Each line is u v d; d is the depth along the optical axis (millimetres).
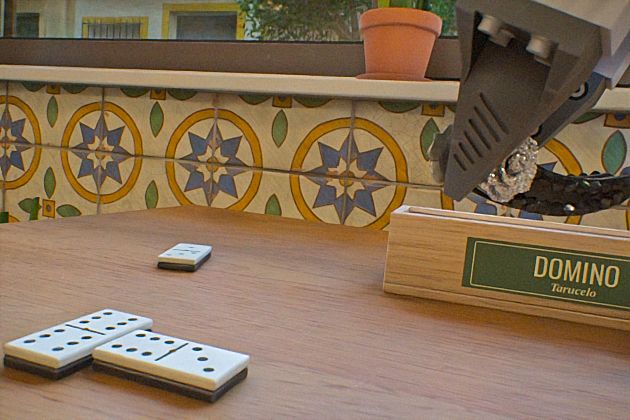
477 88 156
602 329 277
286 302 273
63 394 155
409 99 593
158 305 248
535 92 148
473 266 297
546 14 125
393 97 598
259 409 157
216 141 720
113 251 357
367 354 210
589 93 191
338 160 661
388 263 311
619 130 551
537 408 175
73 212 817
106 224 466
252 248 415
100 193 796
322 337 225
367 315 263
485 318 277
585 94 192
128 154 773
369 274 359
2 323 207
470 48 146
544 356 226
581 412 175
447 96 576
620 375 212
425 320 263
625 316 278
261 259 376
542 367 213
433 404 171
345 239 507
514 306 293
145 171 765
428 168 623
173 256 320
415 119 624
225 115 713
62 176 820
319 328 236
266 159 696
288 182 687
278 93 652
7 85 847
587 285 281
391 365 201
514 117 152
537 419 167
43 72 774
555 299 286
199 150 731
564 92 144
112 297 254
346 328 240
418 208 358
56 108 815
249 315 246
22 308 227
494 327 262
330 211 669
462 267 300
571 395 188
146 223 492
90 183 802
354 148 653
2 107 854
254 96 696
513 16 128
